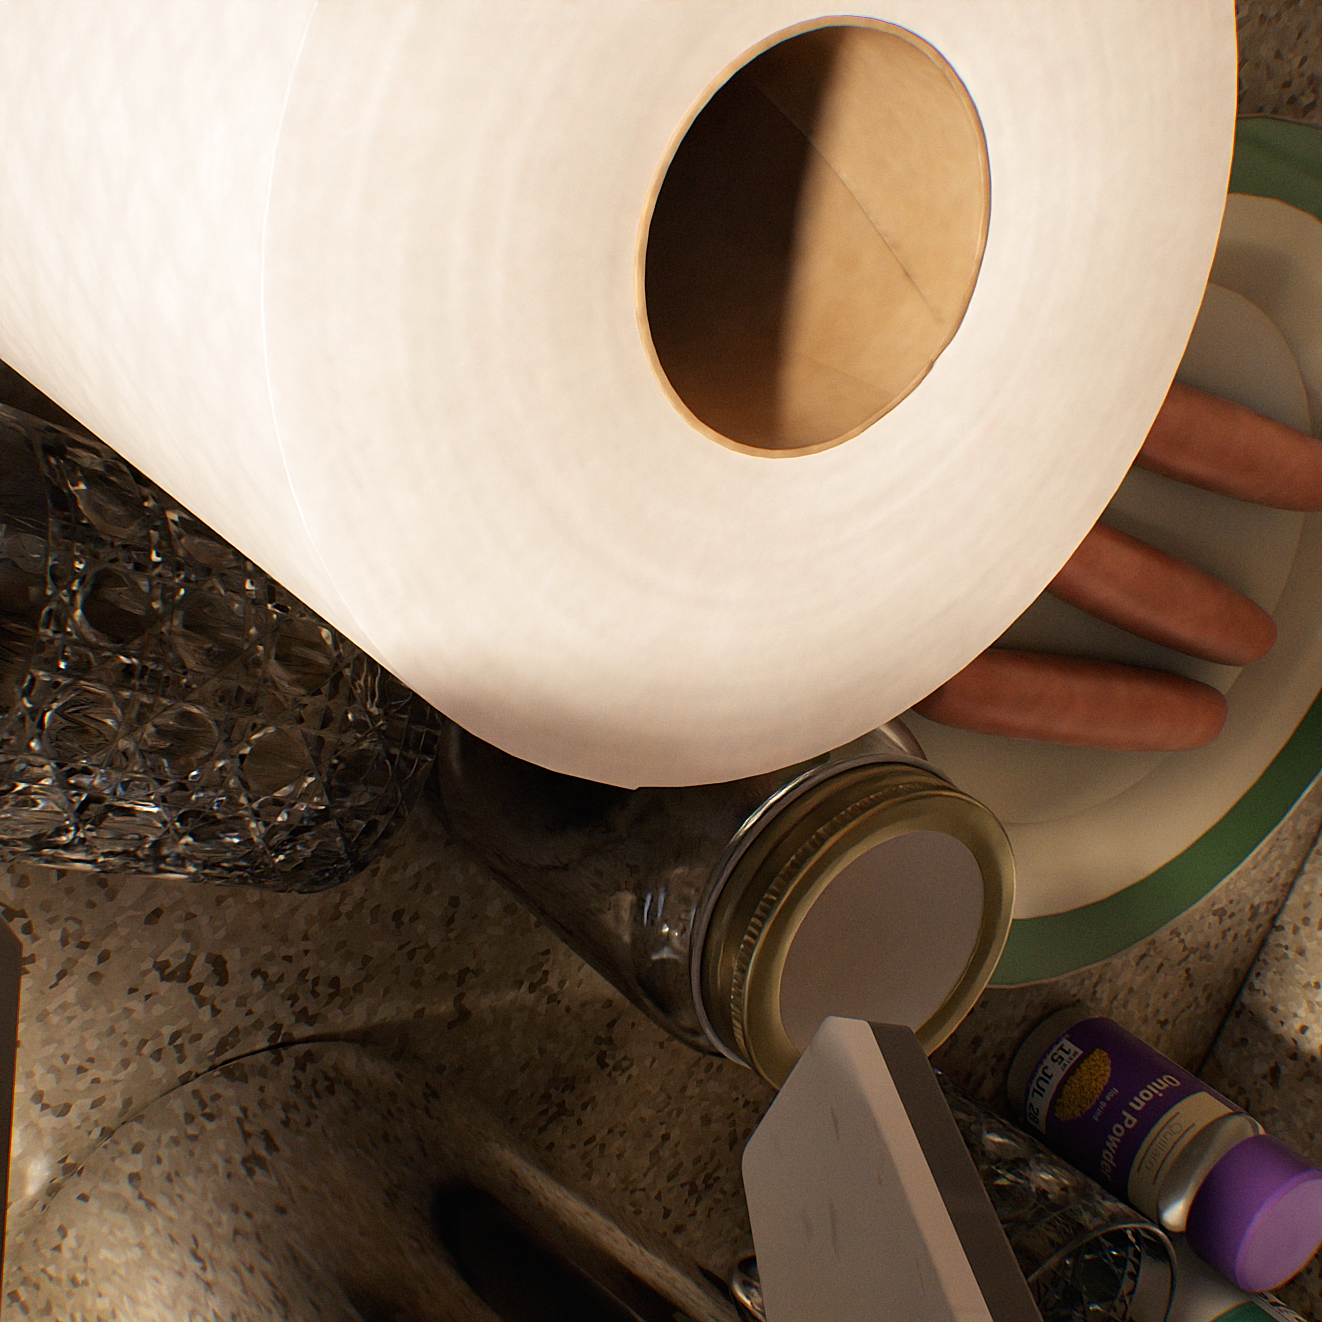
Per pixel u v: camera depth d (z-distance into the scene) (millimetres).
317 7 174
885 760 431
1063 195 233
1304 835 751
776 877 409
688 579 222
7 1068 136
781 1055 424
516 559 208
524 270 196
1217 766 677
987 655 582
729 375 243
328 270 184
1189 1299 640
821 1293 164
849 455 229
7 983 142
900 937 433
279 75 177
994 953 453
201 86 188
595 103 193
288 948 504
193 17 191
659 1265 439
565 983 563
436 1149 469
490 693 213
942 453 237
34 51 220
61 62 214
